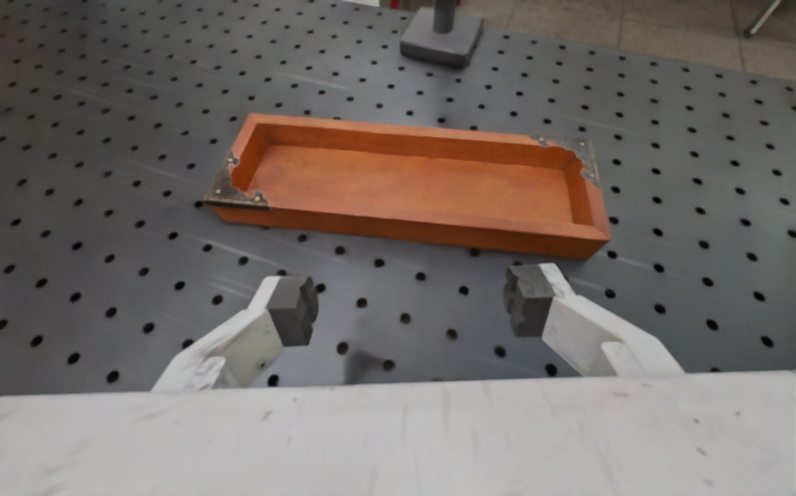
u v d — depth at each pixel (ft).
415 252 0.603
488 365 0.505
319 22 0.993
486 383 0.199
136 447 0.177
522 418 0.176
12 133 0.770
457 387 0.197
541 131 0.754
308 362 0.510
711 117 0.771
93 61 0.908
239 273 0.586
